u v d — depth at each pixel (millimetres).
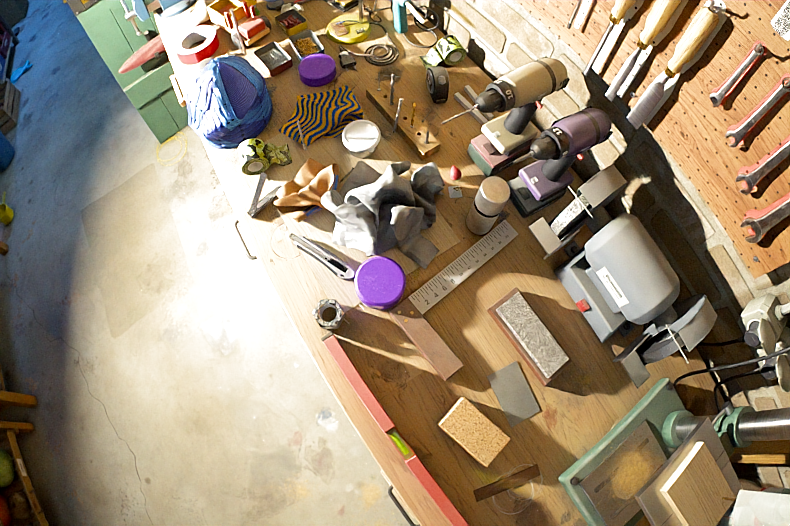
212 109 723
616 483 556
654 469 560
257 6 998
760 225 400
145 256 1668
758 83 328
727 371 619
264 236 746
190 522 1268
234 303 1608
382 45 916
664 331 586
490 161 758
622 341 685
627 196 723
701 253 598
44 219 1726
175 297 1606
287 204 721
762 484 565
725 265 549
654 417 601
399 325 688
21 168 1852
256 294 1624
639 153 637
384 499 1350
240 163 760
